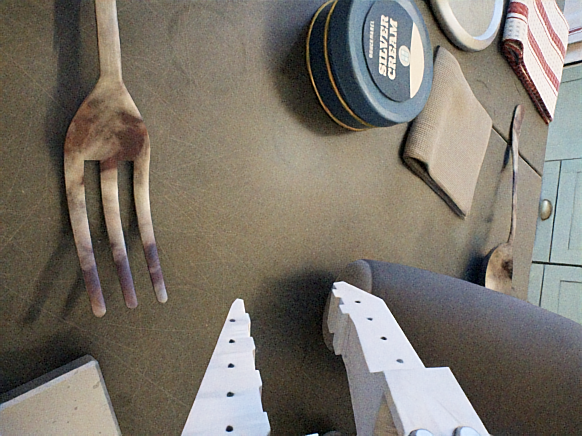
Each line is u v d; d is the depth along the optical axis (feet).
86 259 0.528
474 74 1.257
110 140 0.560
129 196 0.597
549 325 0.768
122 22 0.591
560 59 1.652
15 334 0.509
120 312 0.590
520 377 0.702
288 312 0.789
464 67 1.218
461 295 0.737
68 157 0.532
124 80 0.593
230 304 0.706
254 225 0.738
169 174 0.636
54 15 0.536
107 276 0.578
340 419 0.881
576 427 0.731
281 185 0.777
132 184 0.600
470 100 1.195
